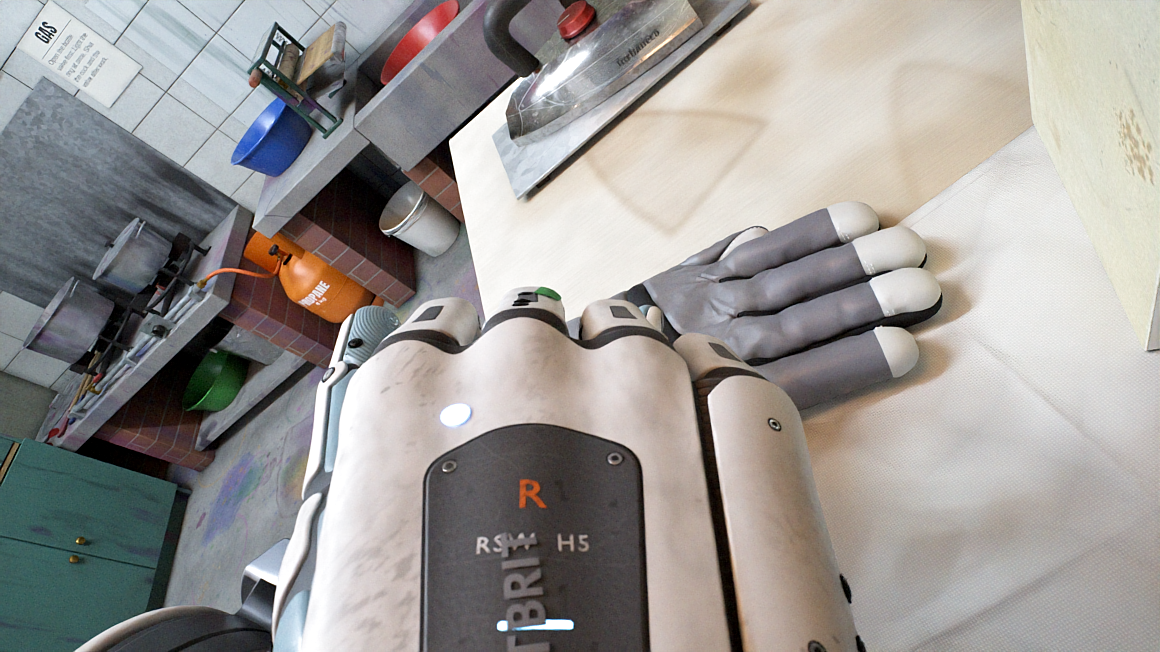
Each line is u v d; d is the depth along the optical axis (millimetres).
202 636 138
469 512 74
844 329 299
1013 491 244
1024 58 339
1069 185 280
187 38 1990
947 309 297
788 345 306
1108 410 237
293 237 2007
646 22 527
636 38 536
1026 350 266
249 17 1993
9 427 2609
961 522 250
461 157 744
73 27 1893
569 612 63
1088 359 250
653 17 525
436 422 88
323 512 89
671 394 92
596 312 137
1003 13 363
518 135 621
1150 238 196
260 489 2281
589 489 77
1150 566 208
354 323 149
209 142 2253
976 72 355
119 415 2440
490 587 65
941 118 354
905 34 404
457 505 75
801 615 65
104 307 2300
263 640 143
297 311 2361
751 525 74
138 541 2331
